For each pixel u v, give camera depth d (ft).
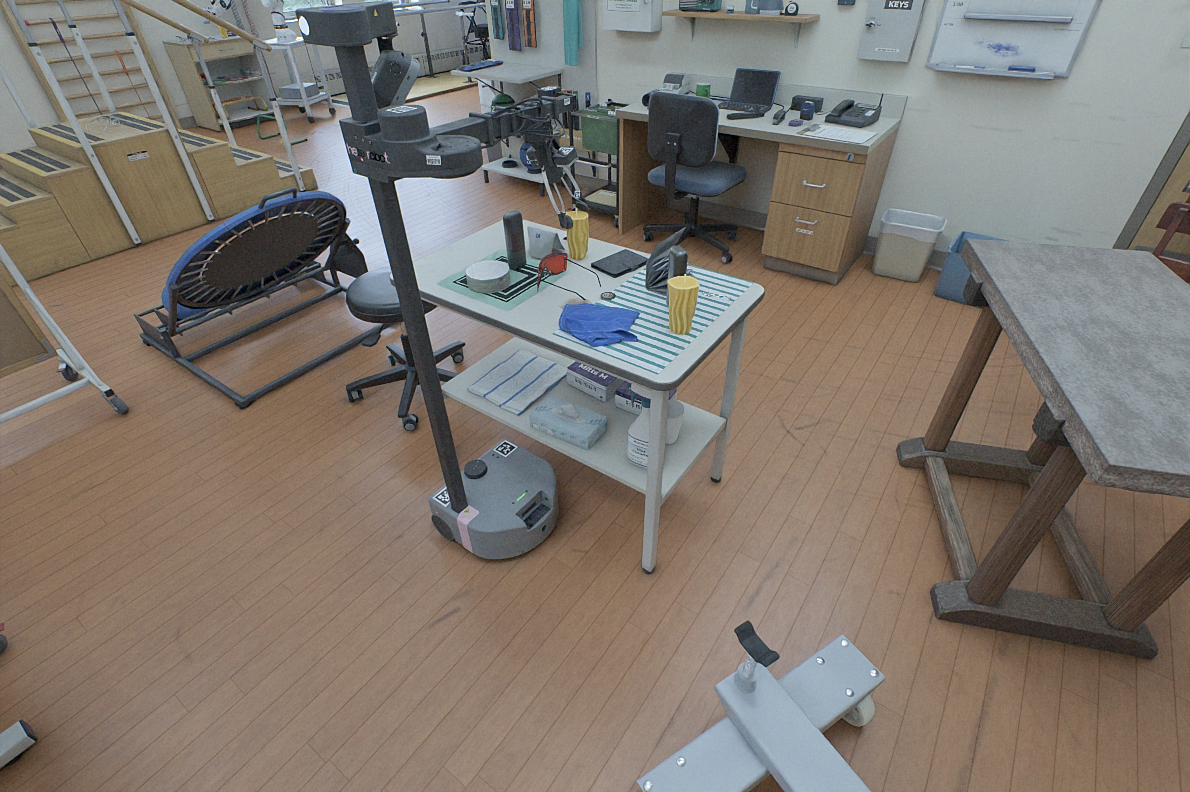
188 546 6.048
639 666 4.971
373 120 3.503
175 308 7.765
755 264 11.006
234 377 8.407
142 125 12.124
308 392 8.095
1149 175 8.454
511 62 13.764
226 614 5.425
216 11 18.886
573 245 5.615
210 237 6.957
